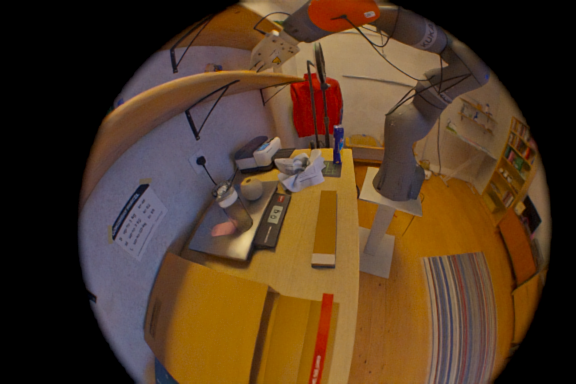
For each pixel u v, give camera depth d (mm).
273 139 603
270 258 349
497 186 1039
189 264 276
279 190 508
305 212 429
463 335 567
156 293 219
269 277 319
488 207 1247
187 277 254
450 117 1118
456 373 339
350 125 1801
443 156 1707
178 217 375
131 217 179
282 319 257
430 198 1600
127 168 134
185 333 170
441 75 124
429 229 1319
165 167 283
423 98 258
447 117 1147
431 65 587
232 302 221
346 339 223
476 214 1327
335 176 522
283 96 1038
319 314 258
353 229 376
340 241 359
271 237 363
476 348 391
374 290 1055
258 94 680
